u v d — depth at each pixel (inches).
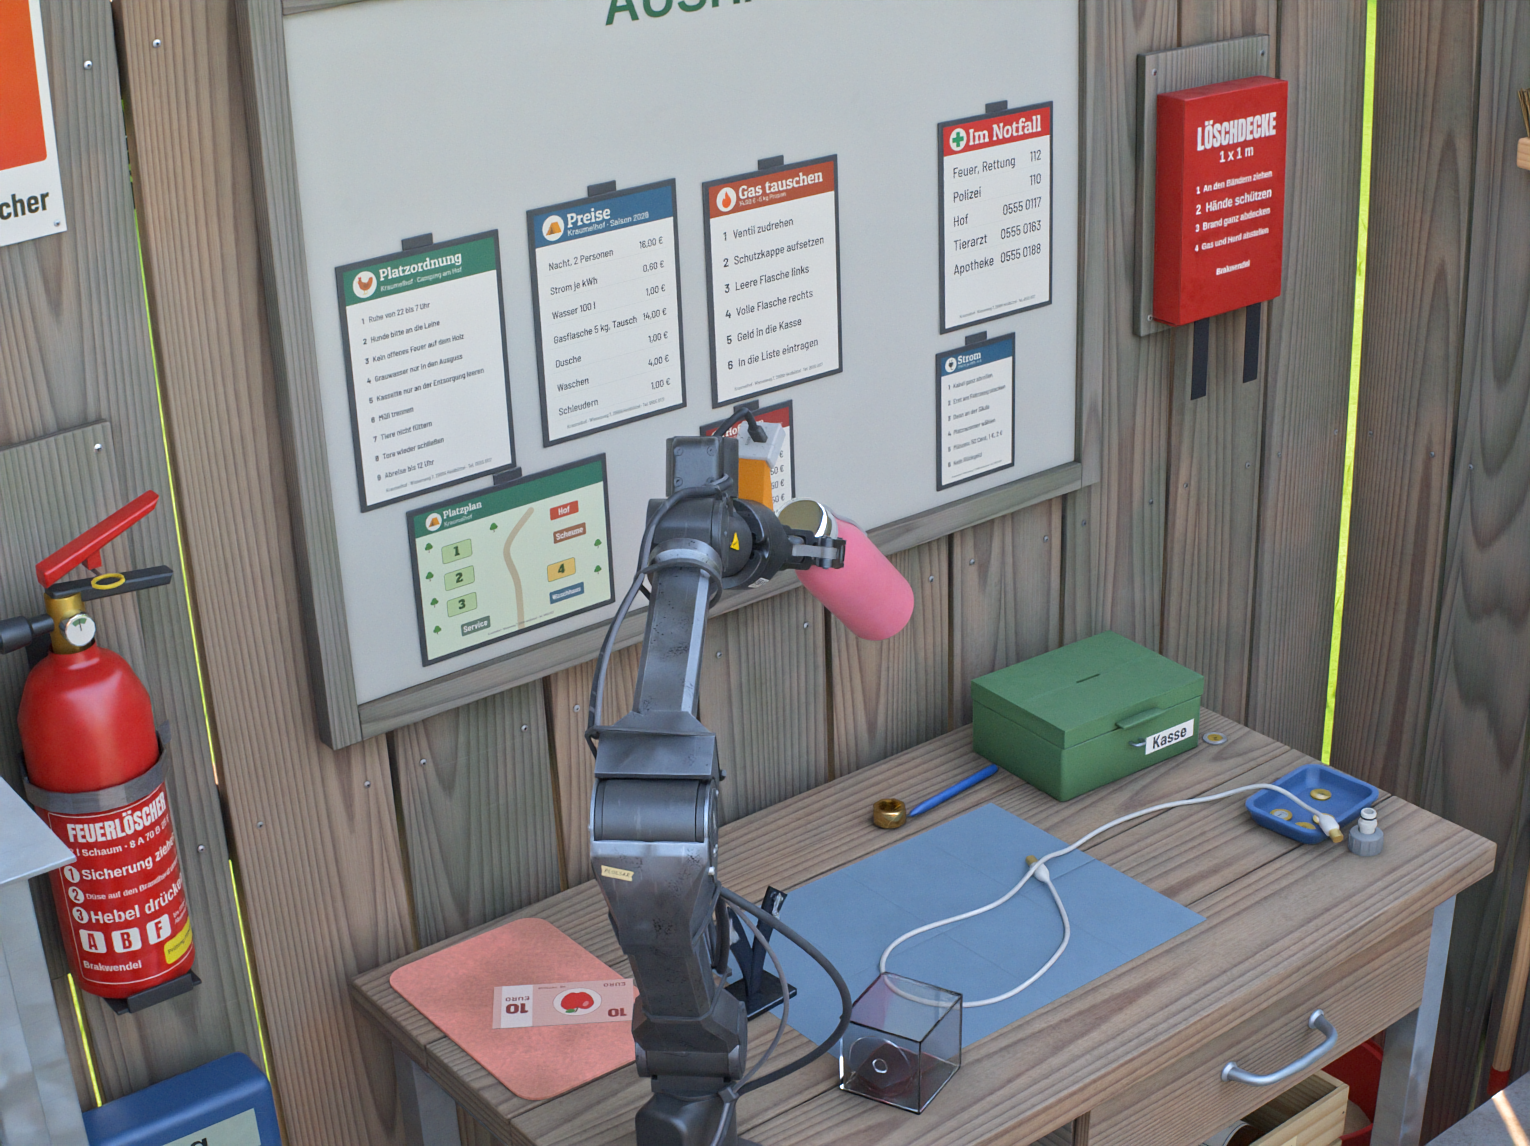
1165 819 90.44
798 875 87.83
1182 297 96.80
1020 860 88.10
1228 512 107.30
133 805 69.94
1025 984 80.08
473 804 85.13
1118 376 99.24
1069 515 100.25
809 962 82.30
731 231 82.58
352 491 76.54
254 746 78.24
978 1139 72.49
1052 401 96.21
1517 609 105.96
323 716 78.84
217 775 78.48
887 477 91.72
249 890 80.08
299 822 80.47
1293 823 87.96
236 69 69.27
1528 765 108.16
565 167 77.38
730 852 89.61
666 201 80.34
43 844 45.80
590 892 87.28
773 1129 73.46
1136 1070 76.58
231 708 77.15
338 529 76.70
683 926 61.48
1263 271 99.62
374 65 71.52
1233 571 109.05
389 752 82.63
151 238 69.50
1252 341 101.02
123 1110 76.52
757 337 85.01
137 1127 75.71
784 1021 66.62
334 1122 86.00
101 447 70.25
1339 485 112.21
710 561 66.67
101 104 66.92
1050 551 100.30
